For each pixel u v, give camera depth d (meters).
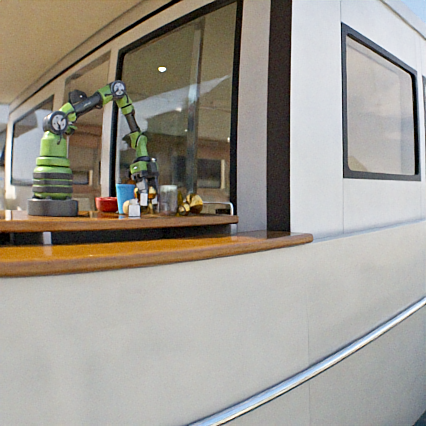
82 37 2.625
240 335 1.123
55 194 0.997
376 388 1.859
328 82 1.725
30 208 0.955
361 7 2.022
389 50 2.276
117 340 0.789
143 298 0.867
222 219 1.362
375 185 2.042
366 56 2.315
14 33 2.285
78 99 1.348
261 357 1.187
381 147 2.427
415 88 2.589
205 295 1.030
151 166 1.301
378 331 1.798
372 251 1.822
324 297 1.496
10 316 0.576
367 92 2.304
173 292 0.943
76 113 1.105
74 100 1.345
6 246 0.716
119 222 1.030
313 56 1.641
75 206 1.050
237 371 1.096
